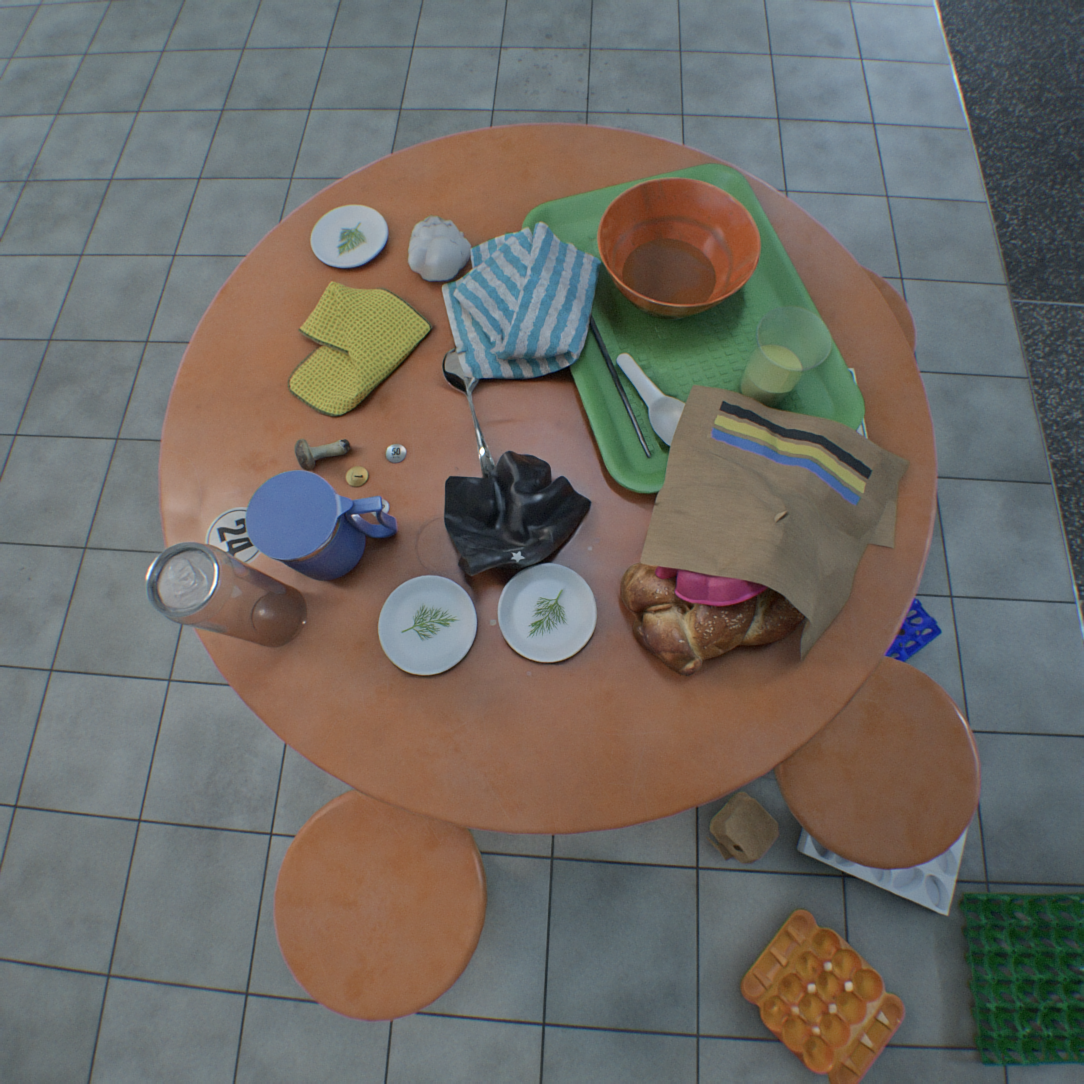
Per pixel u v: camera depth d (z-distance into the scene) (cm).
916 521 62.5
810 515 56.2
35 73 197.3
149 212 175.6
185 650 135.5
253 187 177.2
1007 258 162.7
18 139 187.5
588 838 121.8
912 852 79.7
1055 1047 106.6
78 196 178.7
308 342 71.2
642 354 68.8
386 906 79.8
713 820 119.2
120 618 138.1
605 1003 112.9
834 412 65.8
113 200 177.6
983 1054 106.2
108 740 129.8
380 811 83.2
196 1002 114.2
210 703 131.8
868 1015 107.6
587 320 66.1
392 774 56.4
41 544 144.3
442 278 71.5
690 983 113.5
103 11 206.3
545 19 196.7
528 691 58.4
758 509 52.9
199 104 189.1
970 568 136.6
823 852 119.2
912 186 171.1
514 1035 111.6
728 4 197.1
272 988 114.8
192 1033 112.6
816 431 61.6
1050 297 158.5
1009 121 178.6
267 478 65.9
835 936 112.2
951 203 169.0
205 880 121.0
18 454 152.0
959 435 146.8
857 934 115.1
